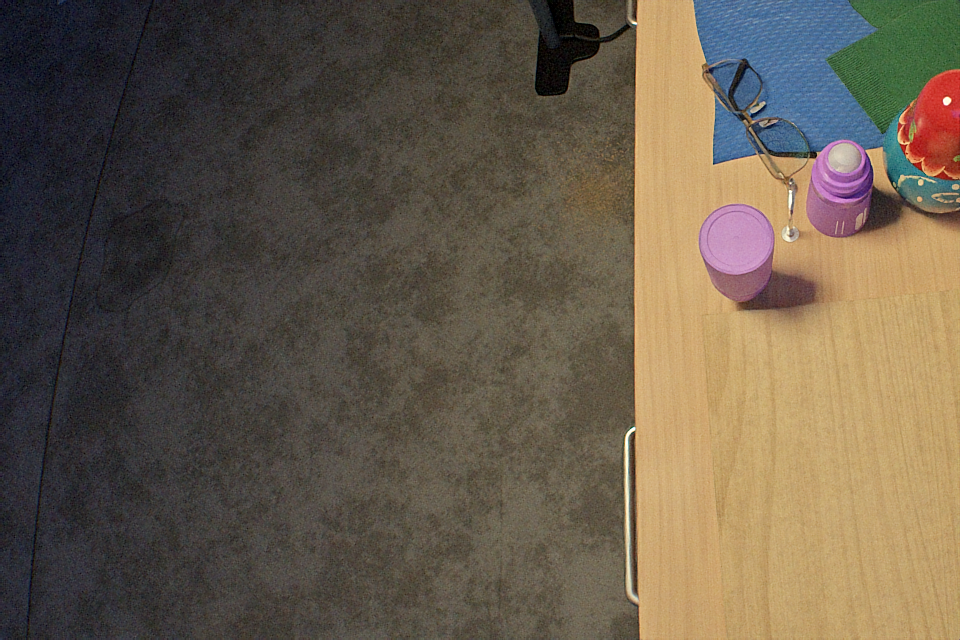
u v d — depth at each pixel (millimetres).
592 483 1464
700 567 580
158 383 1512
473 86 1793
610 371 1547
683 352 644
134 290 1590
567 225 1664
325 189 1690
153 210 1665
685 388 633
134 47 1842
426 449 1480
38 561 1349
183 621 1330
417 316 1583
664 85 740
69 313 1566
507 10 1875
